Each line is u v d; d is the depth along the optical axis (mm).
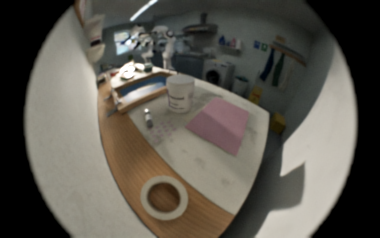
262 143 311
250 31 1261
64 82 78
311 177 67
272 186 215
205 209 162
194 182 215
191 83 333
